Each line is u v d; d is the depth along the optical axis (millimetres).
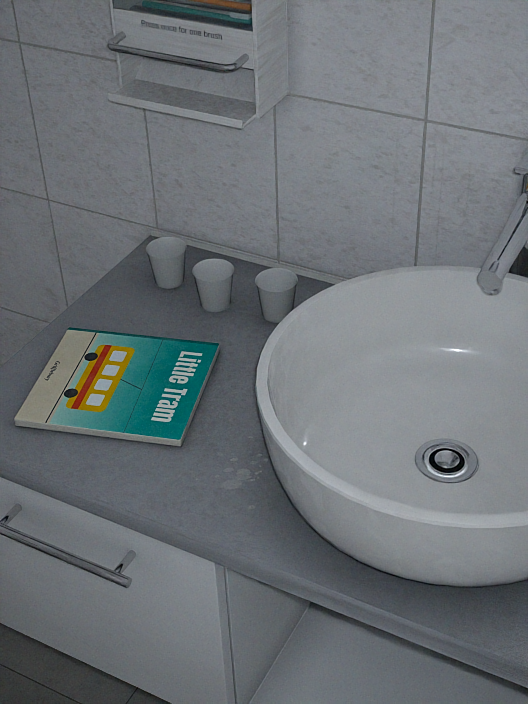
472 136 1196
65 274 1679
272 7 1185
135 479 1130
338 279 1412
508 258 1061
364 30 1186
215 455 1155
